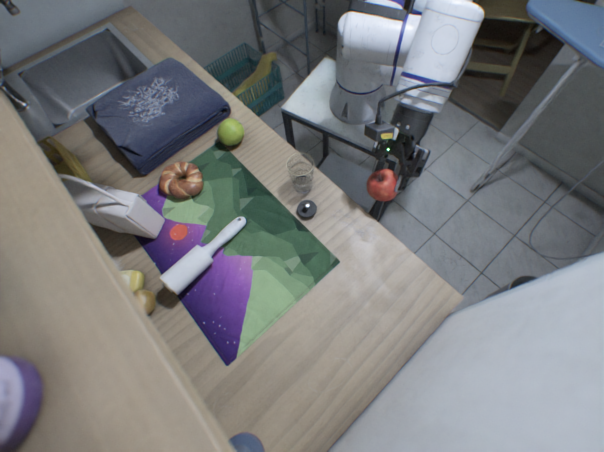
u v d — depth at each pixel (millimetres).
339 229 712
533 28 1813
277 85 1998
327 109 1081
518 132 1288
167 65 896
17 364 224
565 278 299
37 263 277
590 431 140
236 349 611
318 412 559
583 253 1547
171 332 632
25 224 295
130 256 708
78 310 257
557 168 1720
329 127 1045
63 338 247
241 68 2231
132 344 243
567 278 295
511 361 255
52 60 1039
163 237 724
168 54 1007
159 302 659
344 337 611
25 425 212
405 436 310
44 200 305
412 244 1633
